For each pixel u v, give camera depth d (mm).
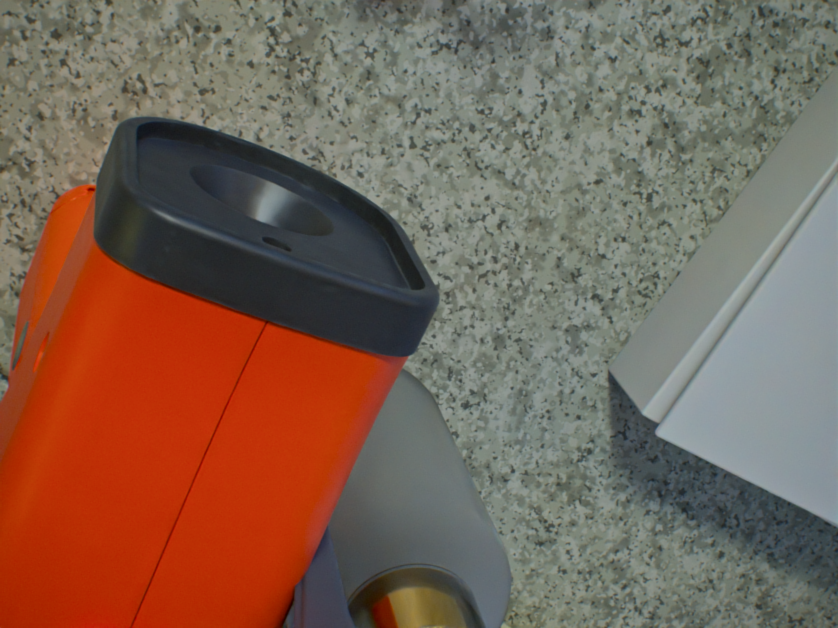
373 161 313
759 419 330
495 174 321
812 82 328
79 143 297
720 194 335
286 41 298
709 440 330
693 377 323
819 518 383
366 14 299
